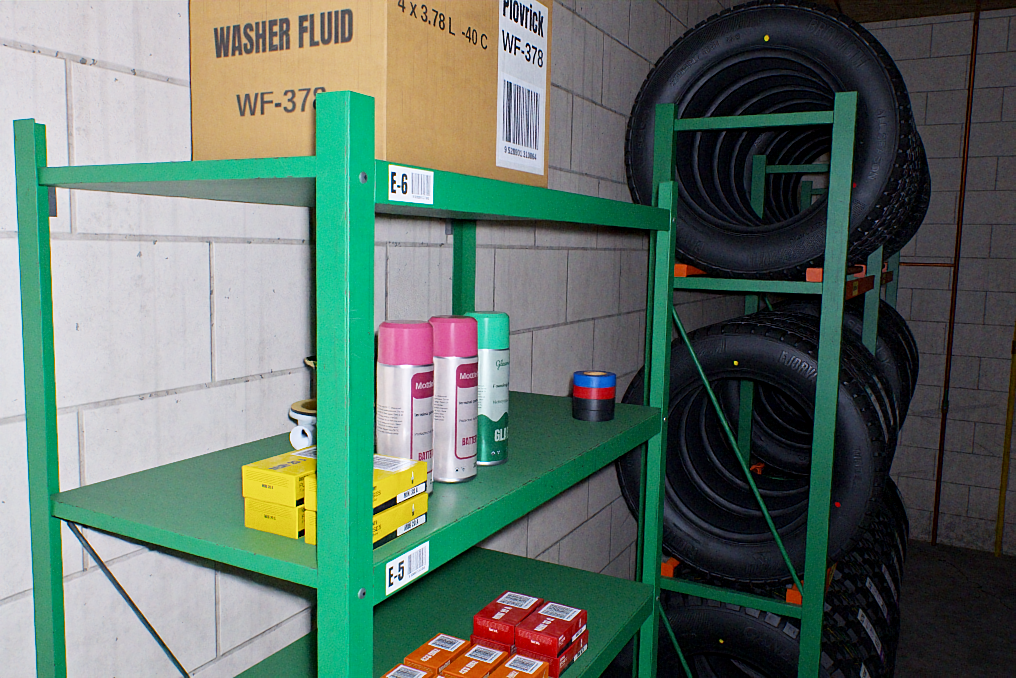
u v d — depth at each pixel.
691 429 2.684
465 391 0.989
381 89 0.838
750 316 2.446
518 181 1.111
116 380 1.019
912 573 4.763
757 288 2.077
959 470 5.180
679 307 3.170
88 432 0.990
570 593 1.503
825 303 1.996
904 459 5.324
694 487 2.435
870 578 2.755
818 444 2.032
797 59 2.062
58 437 0.957
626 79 2.496
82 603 1.000
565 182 2.157
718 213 2.416
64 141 0.938
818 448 2.033
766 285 2.066
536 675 1.133
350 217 0.672
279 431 1.280
